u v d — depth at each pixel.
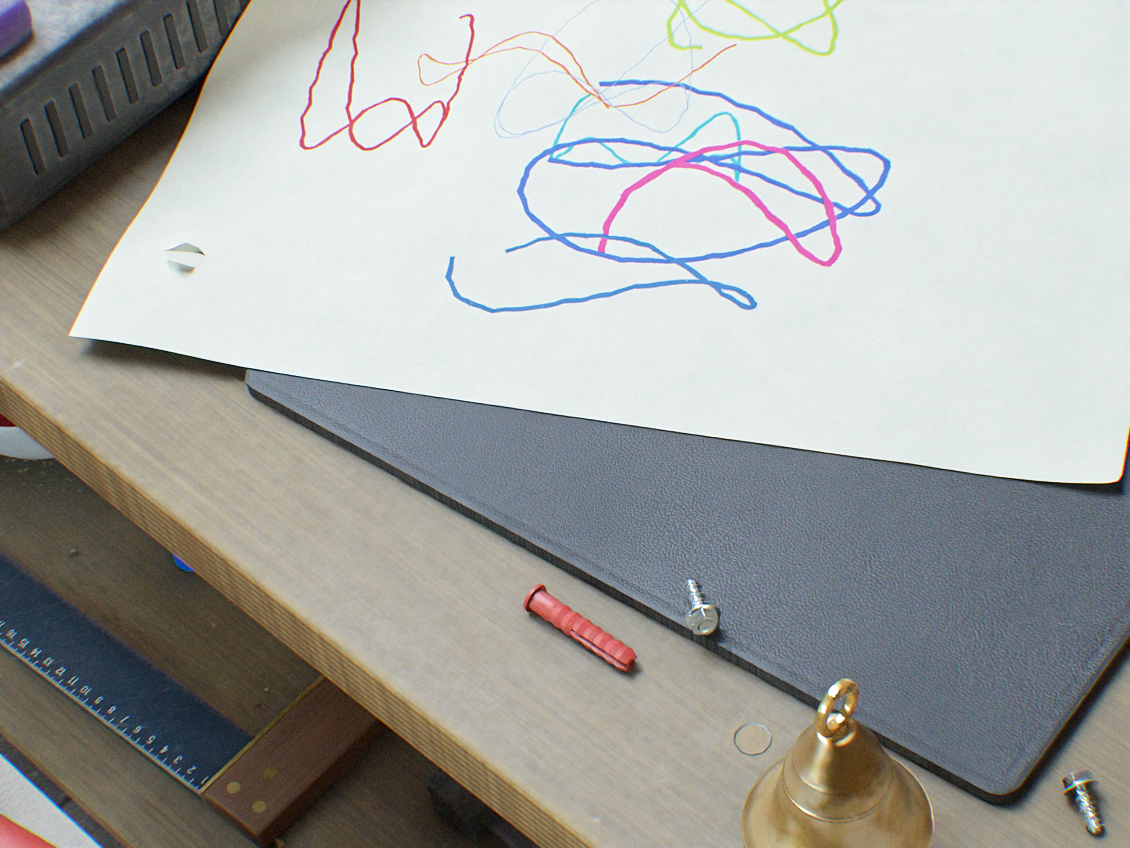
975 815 0.569
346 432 0.654
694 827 0.574
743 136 0.710
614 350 0.663
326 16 0.758
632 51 0.737
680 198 0.697
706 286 0.675
